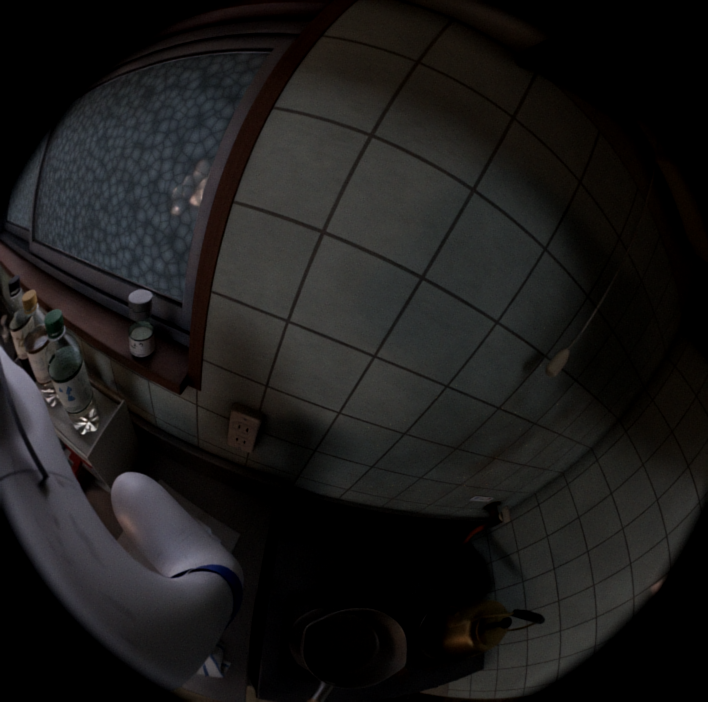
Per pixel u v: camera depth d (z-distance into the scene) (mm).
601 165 127
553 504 452
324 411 348
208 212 254
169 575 134
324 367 305
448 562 518
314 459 417
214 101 171
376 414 346
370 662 233
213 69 134
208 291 251
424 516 542
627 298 214
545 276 222
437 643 275
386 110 148
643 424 288
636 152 85
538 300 239
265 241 223
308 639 257
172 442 410
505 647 254
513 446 390
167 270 310
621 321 236
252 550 395
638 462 267
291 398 337
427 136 160
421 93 133
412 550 689
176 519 177
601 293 220
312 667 200
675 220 106
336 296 255
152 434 400
